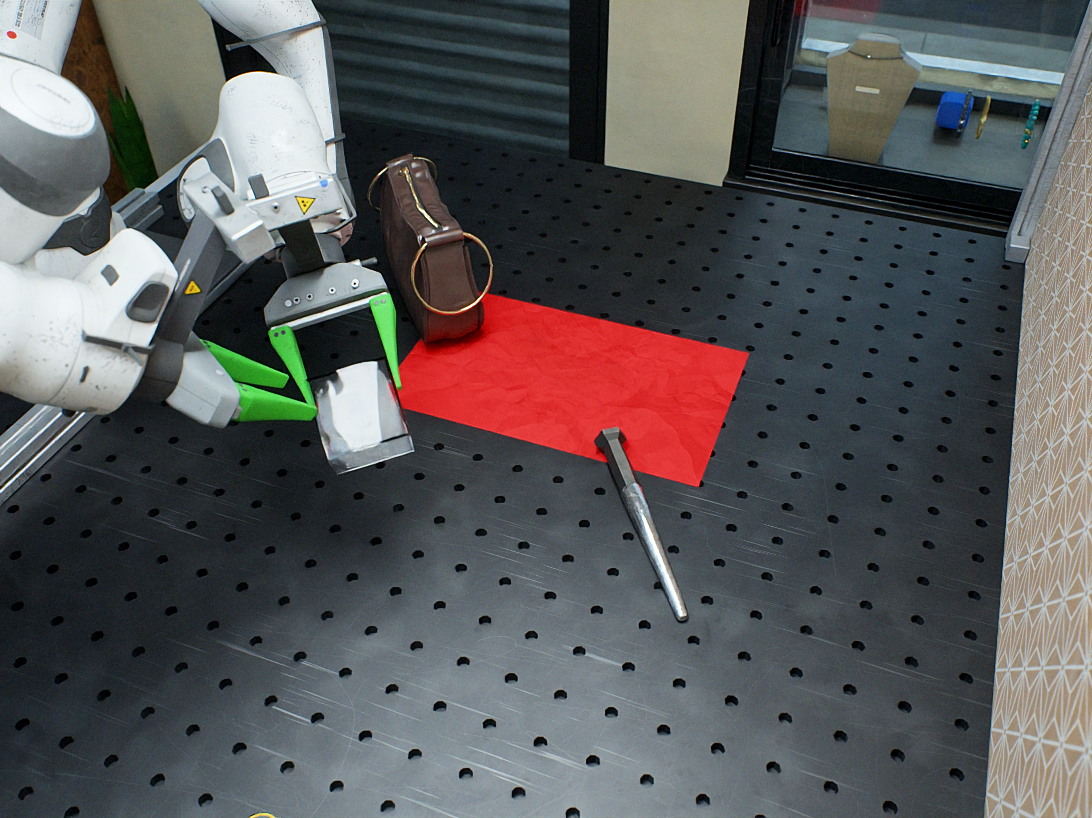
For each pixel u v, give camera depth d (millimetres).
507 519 1088
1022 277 1405
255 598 1015
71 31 1088
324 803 857
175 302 716
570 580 1027
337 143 1059
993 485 1117
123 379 685
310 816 849
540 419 1203
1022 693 820
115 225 1285
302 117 936
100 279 689
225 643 976
